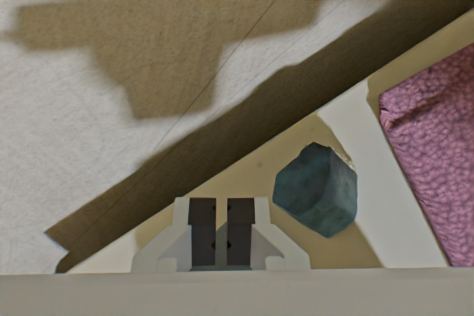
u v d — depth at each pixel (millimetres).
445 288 198
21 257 684
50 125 556
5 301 185
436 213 424
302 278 199
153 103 590
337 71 672
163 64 558
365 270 204
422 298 194
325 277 199
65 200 642
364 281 198
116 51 525
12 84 505
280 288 194
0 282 192
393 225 466
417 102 470
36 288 190
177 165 677
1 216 620
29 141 560
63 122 560
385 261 457
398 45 682
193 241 234
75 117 561
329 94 697
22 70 499
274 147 530
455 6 673
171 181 695
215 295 191
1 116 525
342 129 513
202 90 605
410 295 194
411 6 642
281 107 678
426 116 453
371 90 518
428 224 457
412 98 473
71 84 531
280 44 602
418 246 453
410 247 455
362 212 479
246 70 610
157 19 517
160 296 189
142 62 546
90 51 513
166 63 559
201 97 612
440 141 441
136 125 603
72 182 626
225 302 189
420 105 468
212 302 188
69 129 569
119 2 489
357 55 665
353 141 505
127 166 643
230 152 700
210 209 239
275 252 222
